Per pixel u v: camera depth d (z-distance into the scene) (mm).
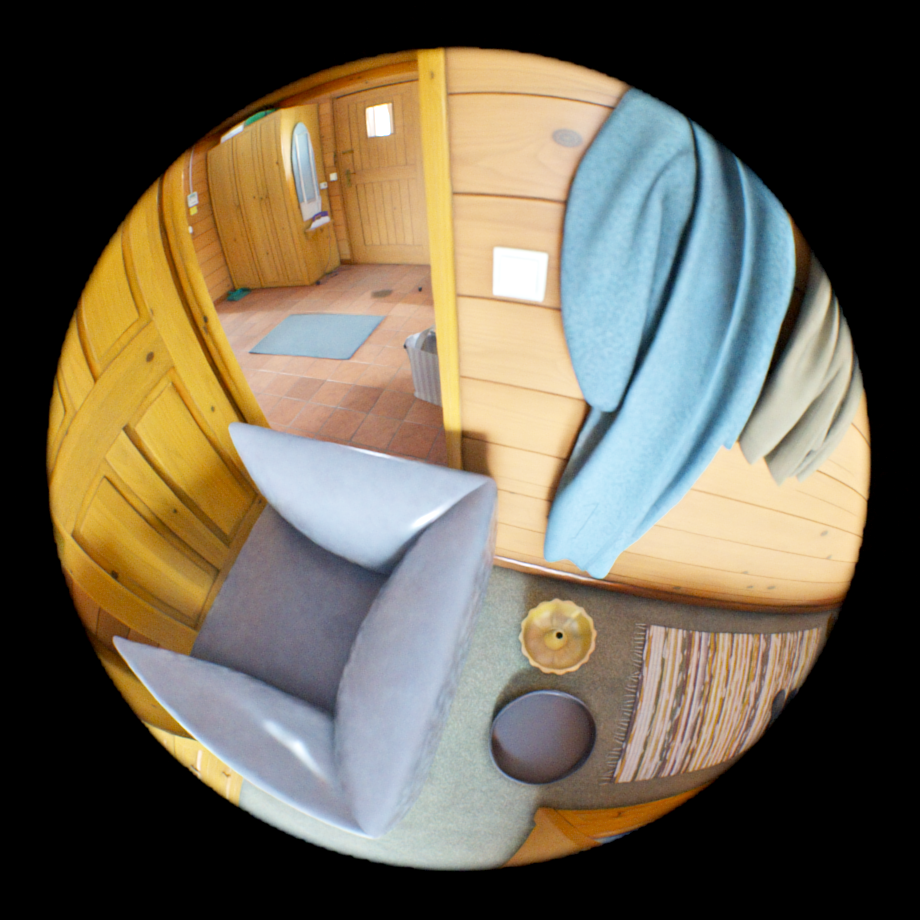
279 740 384
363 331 2375
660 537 872
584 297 386
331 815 277
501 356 622
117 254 393
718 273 293
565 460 772
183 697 378
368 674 466
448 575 537
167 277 635
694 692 885
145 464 705
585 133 290
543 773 791
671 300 326
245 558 816
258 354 2324
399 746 369
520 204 406
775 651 876
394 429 1755
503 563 1258
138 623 628
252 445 753
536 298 506
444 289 537
